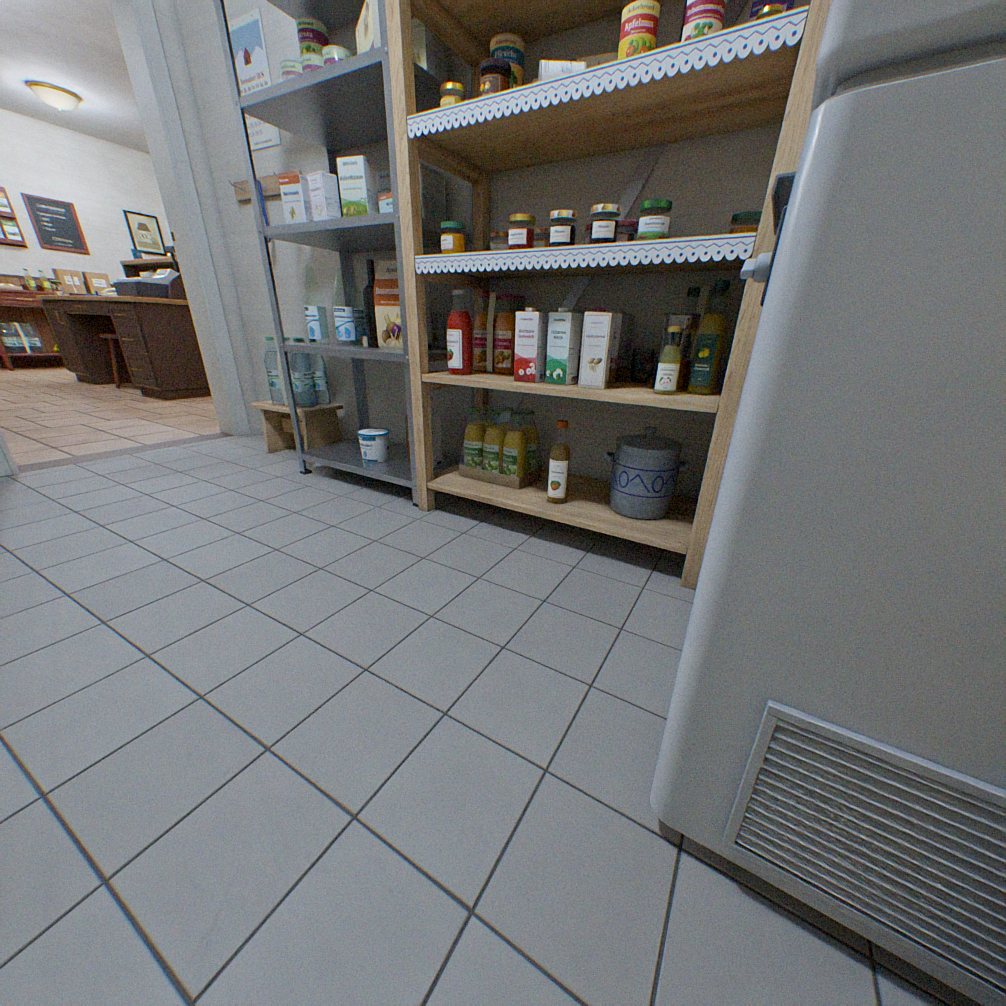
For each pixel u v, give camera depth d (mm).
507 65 1095
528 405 1714
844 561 376
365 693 815
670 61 854
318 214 1526
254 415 2642
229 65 1426
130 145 5464
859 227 307
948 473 324
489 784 661
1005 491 313
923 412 320
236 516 1526
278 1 1492
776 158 818
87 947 489
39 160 4962
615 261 1012
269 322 2355
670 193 1261
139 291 3299
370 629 984
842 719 420
